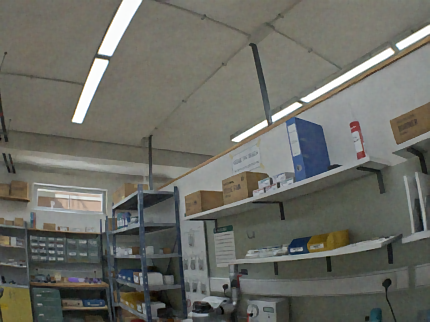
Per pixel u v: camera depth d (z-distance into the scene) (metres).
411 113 0.803
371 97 1.173
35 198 4.363
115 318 3.857
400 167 1.023
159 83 2.571
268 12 1.789
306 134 1.302
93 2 1.531
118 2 1.578
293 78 2.638
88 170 4.864
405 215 0.971
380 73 1.127
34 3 1.388
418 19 1.656
